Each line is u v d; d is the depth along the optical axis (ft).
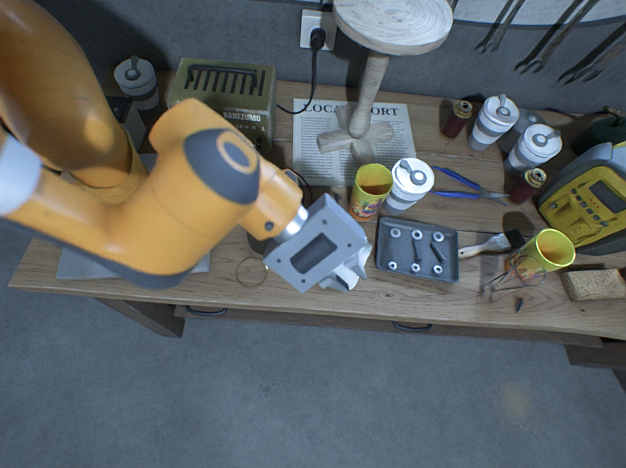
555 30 2.691
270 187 1.348
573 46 2.805
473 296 2.468
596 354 4.807
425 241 2.617
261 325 5.085
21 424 4.384
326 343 5.046
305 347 5.001
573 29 2.698
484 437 4.661
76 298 5.043
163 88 3.090
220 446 4.395
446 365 5.040
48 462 4.245
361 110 2.604
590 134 2.971
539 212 2.823
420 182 2.337
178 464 4.274
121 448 4.304
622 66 2.992
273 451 4.418
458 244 2.638
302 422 4.590
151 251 1.084
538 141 2.587
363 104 2.547
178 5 2.652
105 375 4.639
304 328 5.113
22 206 0.886
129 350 4.802
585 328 2.428
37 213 0.912
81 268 2.281
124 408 4.489
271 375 4.810
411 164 2.397
